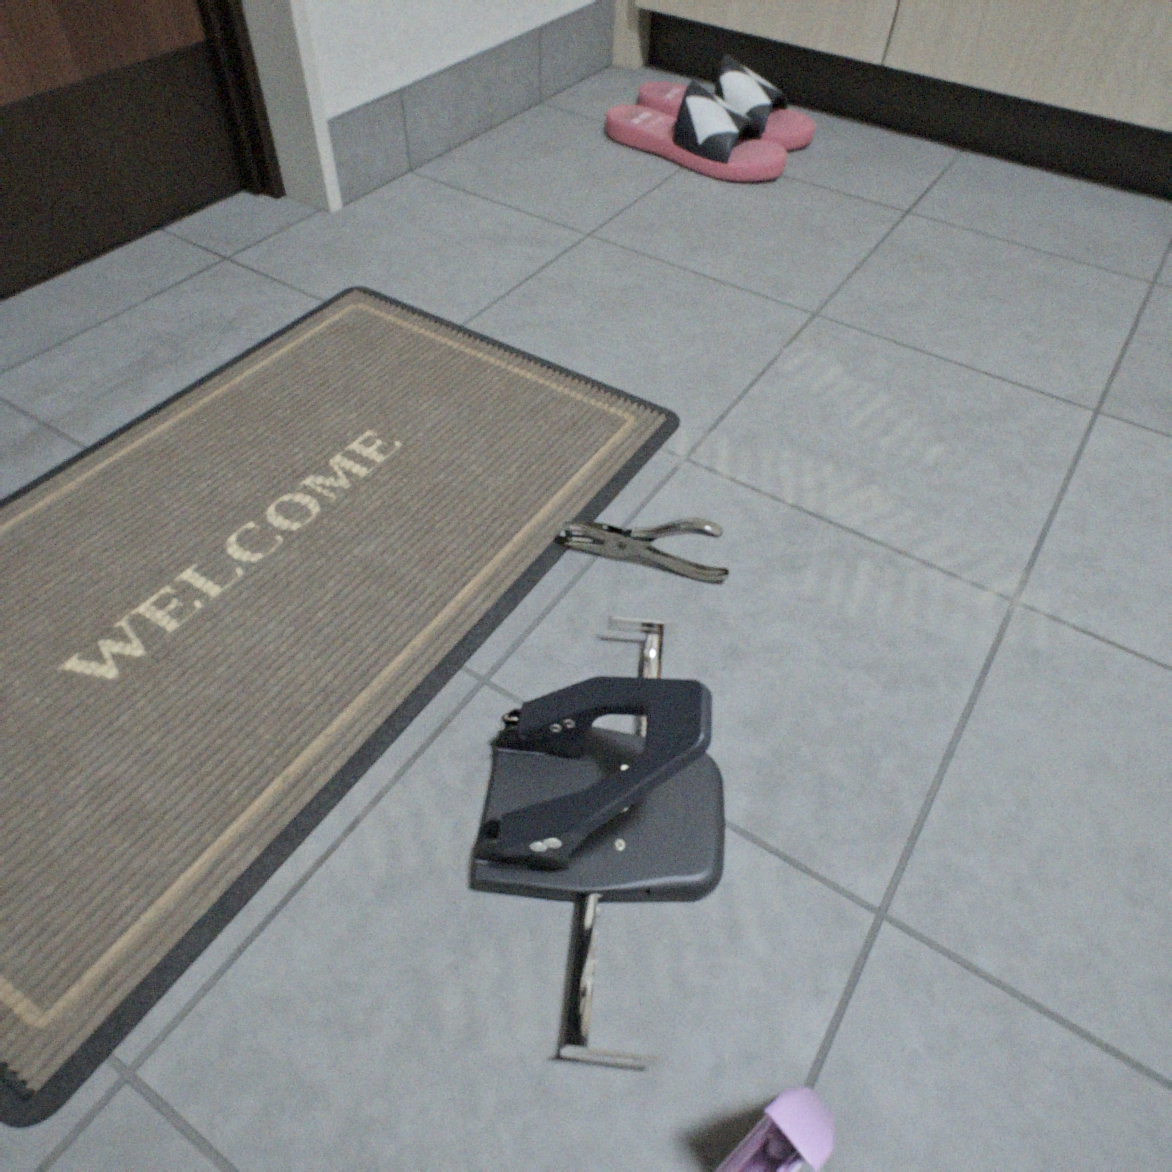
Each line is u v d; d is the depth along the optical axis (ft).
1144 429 2.798
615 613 2.216
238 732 1.921
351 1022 1.567
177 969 1.607
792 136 4.040
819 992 1.629
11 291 3.089
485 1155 1.442
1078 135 3.943
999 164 4.099
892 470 2.624
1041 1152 1.476
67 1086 1.481
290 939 1.658
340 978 1.615
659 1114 1.489
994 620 2.246
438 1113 1.479
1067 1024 1.610
